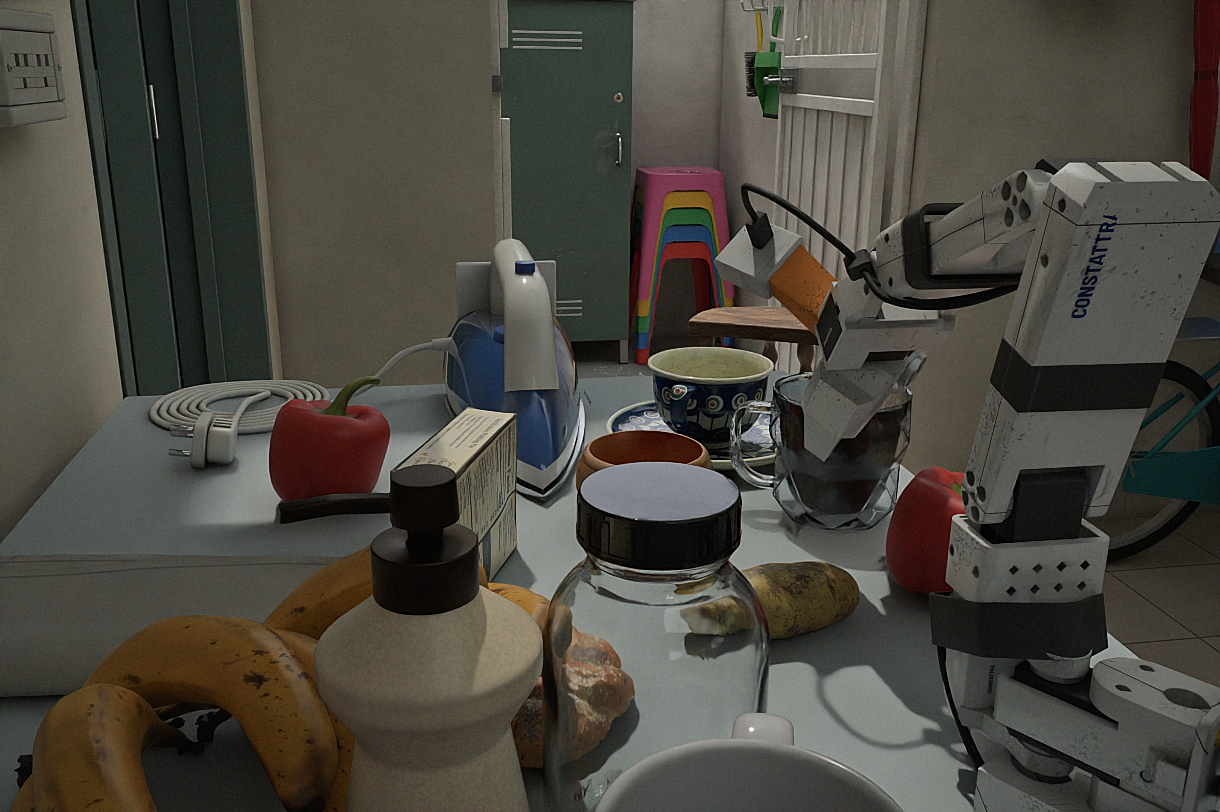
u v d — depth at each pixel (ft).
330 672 1.003
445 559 1.000
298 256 7.236
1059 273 1.194
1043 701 1.347
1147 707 1.251
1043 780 1.475
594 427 2.957
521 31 12.136
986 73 7.730
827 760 0.999
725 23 13.773
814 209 9.947
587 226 12.917
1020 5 7.631
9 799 1.452
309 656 1.461
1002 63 7.730
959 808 1.452
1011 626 1.375
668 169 13.662
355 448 2.288
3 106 2.387
